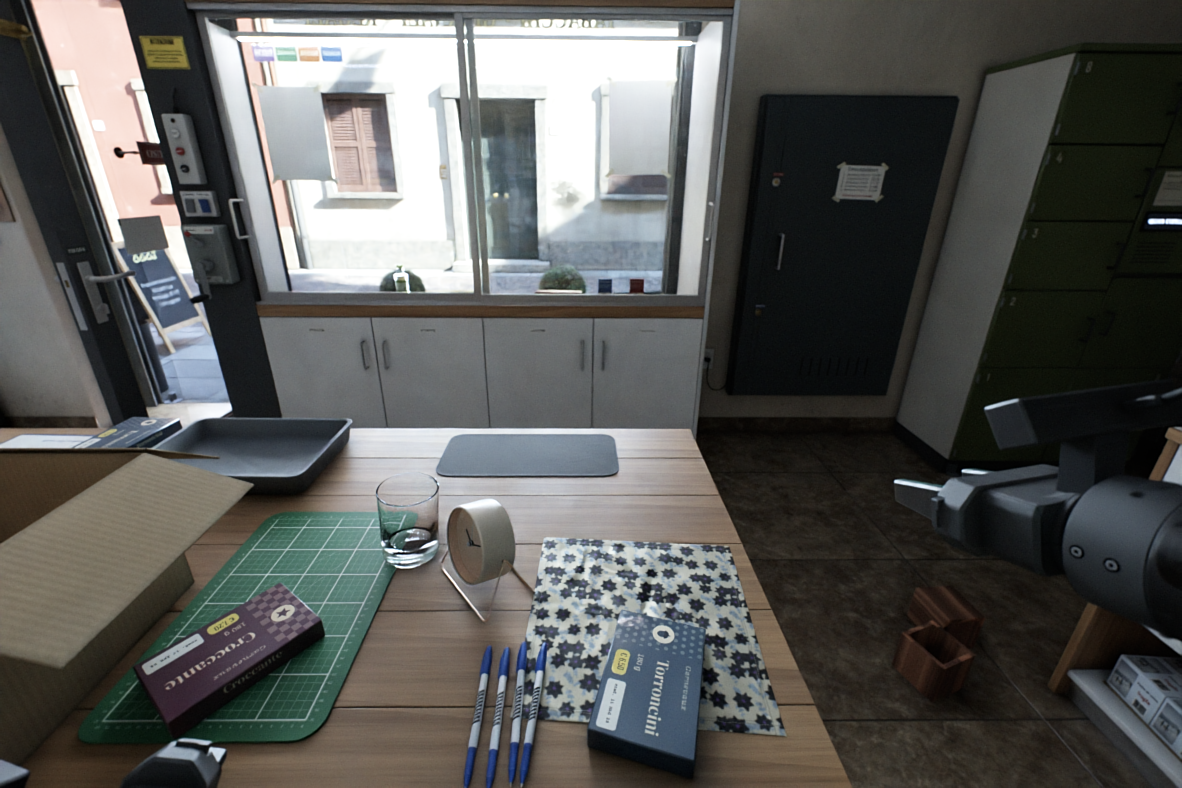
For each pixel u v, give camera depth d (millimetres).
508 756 480
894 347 2685
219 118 1924
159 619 625
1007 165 2180
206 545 750
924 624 1533
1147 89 1914
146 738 490
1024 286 2188
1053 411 319
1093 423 321
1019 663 1561
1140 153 1996
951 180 2479
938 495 394
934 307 2621
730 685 547
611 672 532
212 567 708
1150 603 281
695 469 955
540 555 735
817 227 2453
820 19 2227
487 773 460
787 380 2748
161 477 579
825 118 2278
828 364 2716
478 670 563
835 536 2111
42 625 408
